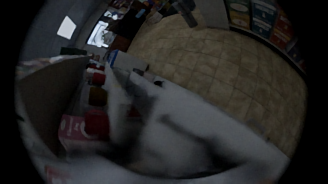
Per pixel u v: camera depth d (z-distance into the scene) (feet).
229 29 1.903
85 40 5.761
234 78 2.027
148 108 2.137
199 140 0.355
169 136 0.528
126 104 0.583
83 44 5.842
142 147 0.714
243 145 0.168
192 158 0.366
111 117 0.654
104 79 1.354
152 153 0.582
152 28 6.798
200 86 3.018
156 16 5.728
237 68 1.922
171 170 0.429
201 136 0.378
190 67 3.441
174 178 0.378
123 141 0.183
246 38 1.292
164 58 4.697
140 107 2.431
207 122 0.376
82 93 0.765
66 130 0.297
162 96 0.636
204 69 2.964
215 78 2.603
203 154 0.196
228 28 1.864
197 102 0.442
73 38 3.355
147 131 0.694
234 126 0.257
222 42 2.331
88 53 7.475
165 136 0.551
